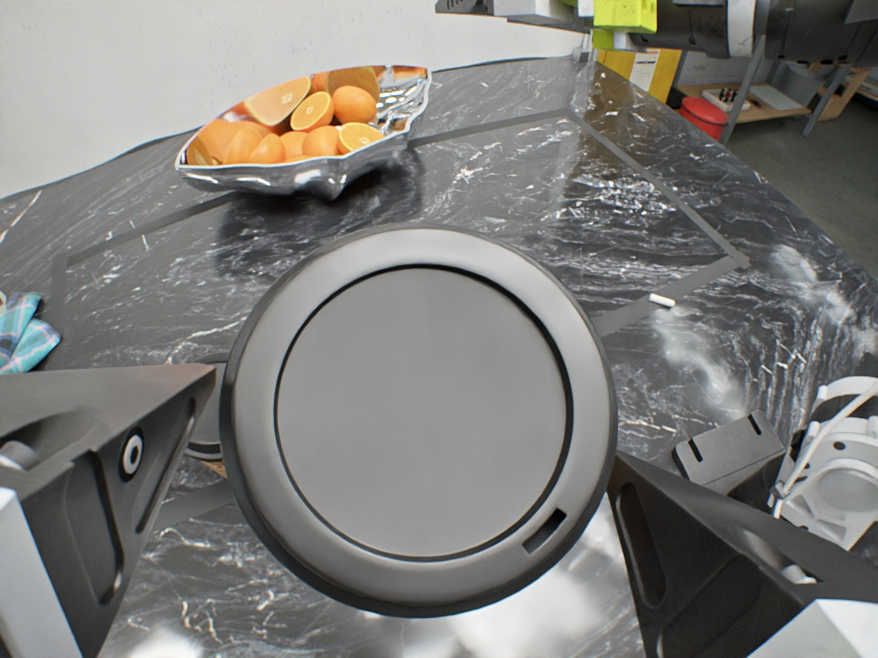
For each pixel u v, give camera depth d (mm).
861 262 1999
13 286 509
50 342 449
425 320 95
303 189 576
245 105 616
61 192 634
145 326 482
